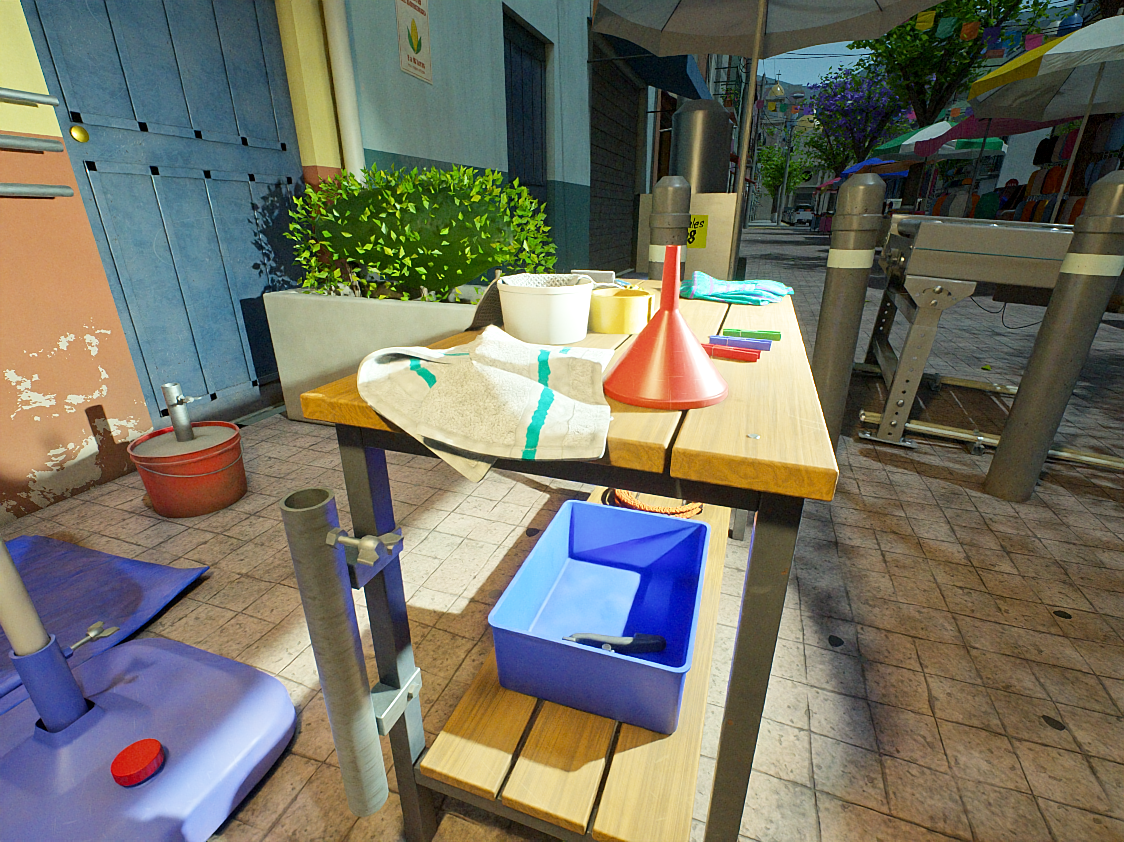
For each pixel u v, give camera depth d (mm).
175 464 1427
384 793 592
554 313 625
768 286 1032
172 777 699
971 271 1744
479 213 1855
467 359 541
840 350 1619
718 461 356
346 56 2253
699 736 678
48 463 1542
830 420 1703
